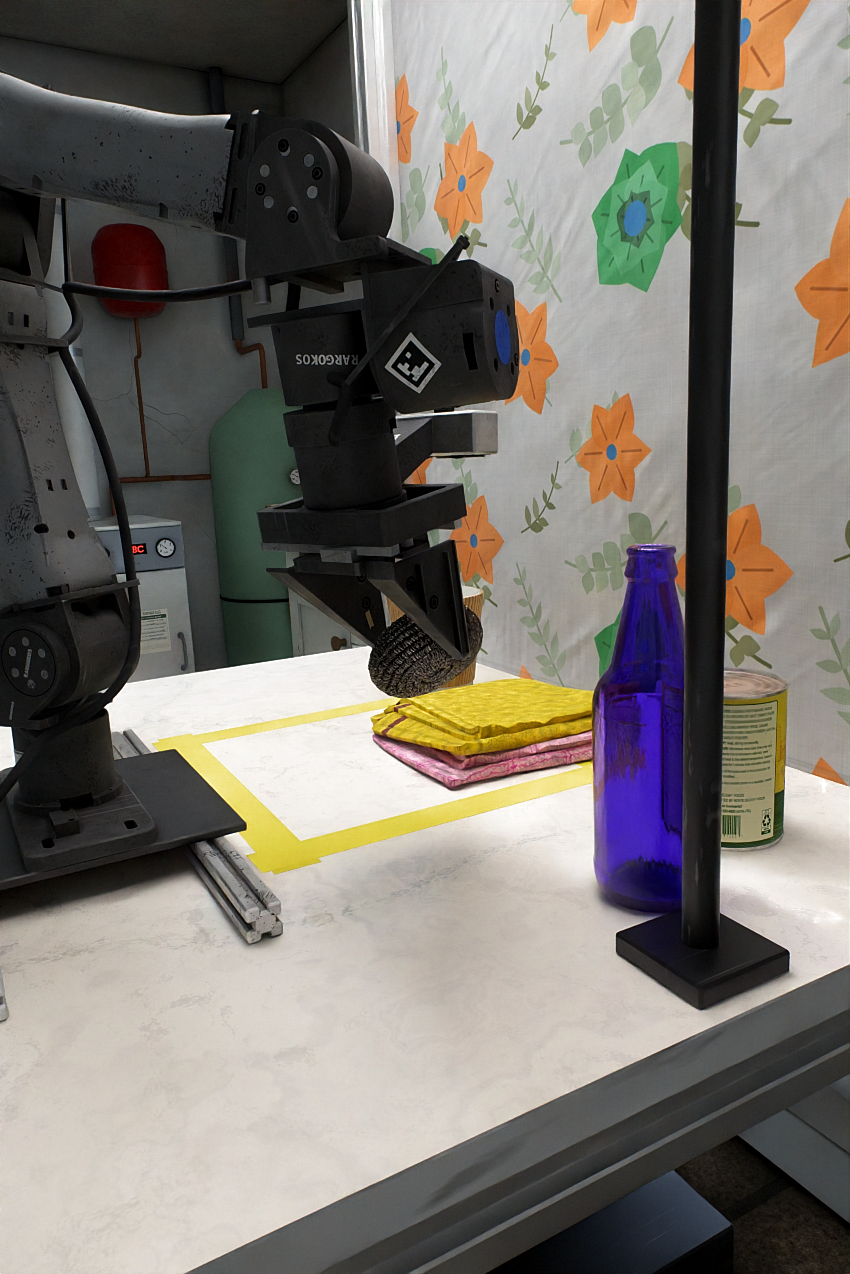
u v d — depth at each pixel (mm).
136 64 3295
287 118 444
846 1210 1210
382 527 466
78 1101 379
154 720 933
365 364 450
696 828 436
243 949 488
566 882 547
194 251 3492
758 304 689
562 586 948
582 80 823
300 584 532
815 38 622
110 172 488
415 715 809
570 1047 397
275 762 786
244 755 809
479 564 1085
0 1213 325
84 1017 435
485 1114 360
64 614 559
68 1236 313
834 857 565
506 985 445
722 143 375
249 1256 308
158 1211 322
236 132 455
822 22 616
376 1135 352
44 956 491
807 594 685
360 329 468
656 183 762
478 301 430
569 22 828
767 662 727
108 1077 392
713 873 439
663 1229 625
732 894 524
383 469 491
